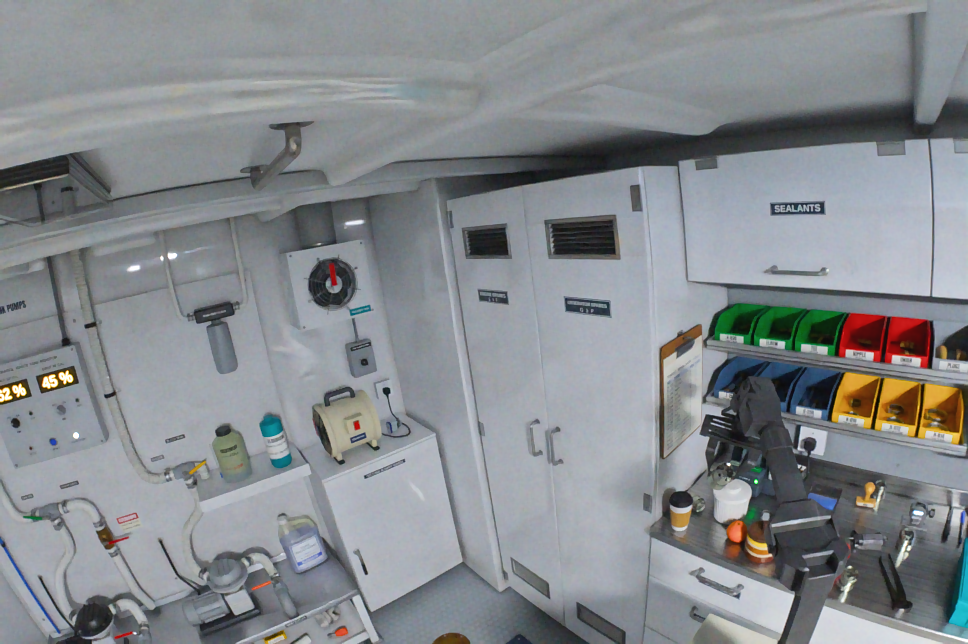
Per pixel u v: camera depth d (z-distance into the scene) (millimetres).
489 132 836
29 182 296
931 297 797
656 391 1048
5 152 212
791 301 1122
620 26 321
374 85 402
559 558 1505
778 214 867
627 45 328
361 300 1856
